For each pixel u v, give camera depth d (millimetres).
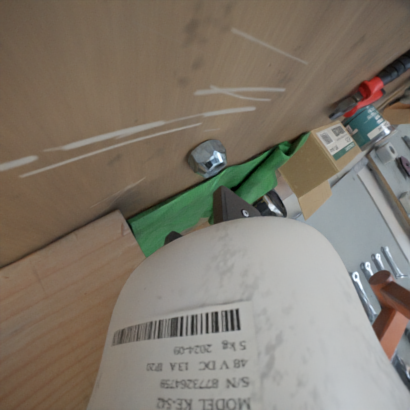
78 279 99
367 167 840
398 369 493
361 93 187
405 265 640
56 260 98
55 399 75
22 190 58
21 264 90
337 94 177
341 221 612
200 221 429
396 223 782
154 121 75
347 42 94
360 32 92
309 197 339
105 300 99
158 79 57
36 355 79
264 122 141
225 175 198
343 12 70
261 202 373
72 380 79
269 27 59
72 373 80
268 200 363
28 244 89
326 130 279
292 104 139
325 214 602
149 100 63
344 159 268
